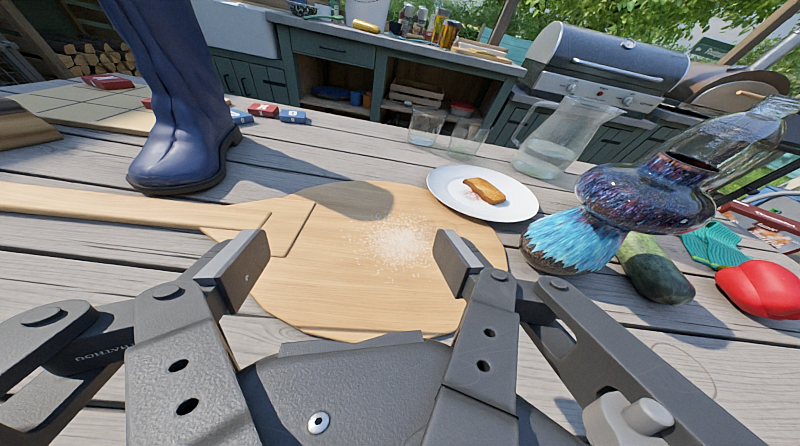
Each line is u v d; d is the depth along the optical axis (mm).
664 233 200
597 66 1211
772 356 275
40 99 395
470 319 56
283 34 1225
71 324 50
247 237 91
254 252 92
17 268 203
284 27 1200
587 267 265
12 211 238
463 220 357
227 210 280
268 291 219
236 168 367
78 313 53
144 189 276
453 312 237
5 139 302
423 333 215
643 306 299
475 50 1298
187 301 59
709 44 2682
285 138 471
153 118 414
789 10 1412
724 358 261
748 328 302
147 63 272
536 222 307
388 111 1994
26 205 237
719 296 340
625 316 281
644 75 1232
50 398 51
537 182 526
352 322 211
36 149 319
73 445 136
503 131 1572
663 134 1512
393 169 453
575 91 1340
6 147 306
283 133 486
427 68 1743
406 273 263
